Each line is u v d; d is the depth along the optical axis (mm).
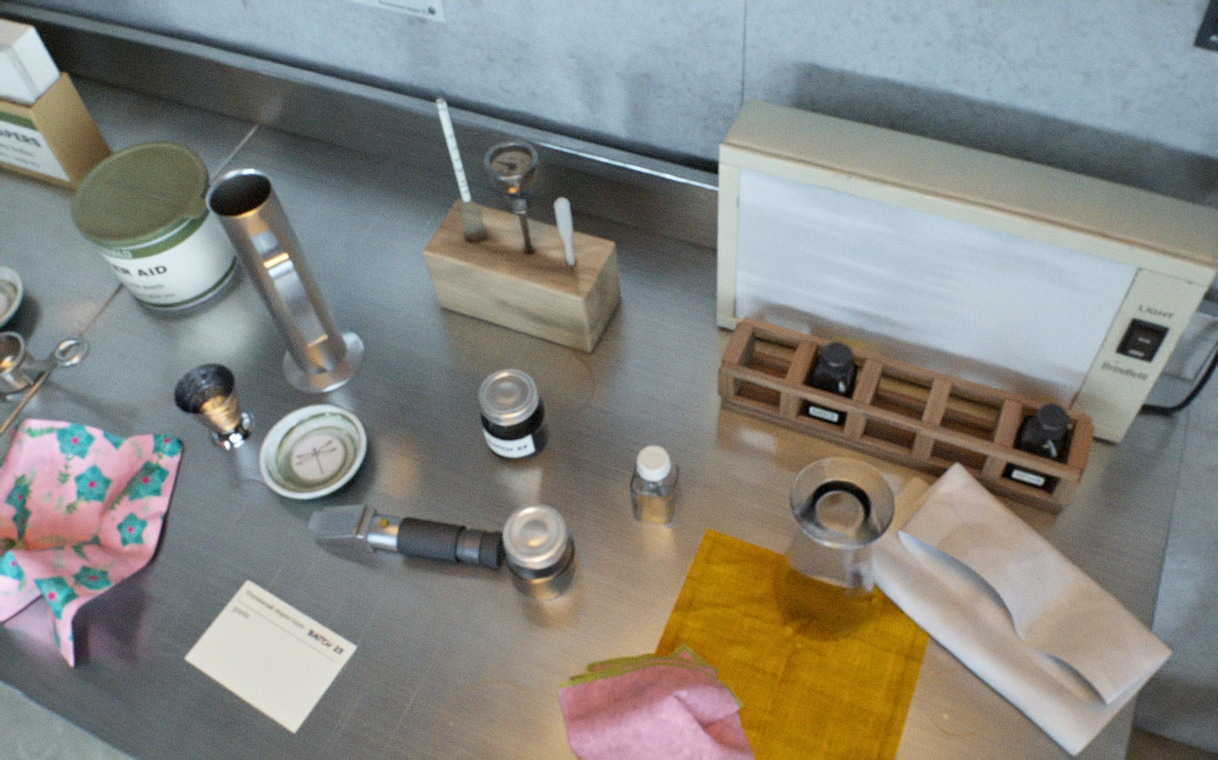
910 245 840
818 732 803
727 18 902
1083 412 905
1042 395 915
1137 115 810
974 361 917
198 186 1034
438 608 886
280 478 956
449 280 1023
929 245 832
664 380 999
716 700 792
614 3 940
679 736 758
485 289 1008
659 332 1032
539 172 1105
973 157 809
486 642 866
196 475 980
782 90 938
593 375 1009
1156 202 769
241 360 1053
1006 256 808
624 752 770
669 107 1010
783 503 916
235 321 1083
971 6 799
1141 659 788
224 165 1220
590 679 830
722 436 959
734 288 970
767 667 834
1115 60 782
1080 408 903
